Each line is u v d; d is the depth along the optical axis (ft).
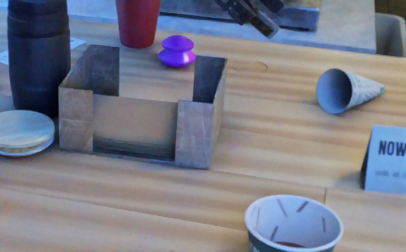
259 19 3.451
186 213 2.699
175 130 3.130
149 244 2.533
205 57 3.266
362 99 3.422
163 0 5.901
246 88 3.649
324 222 2.418
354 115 3.408
